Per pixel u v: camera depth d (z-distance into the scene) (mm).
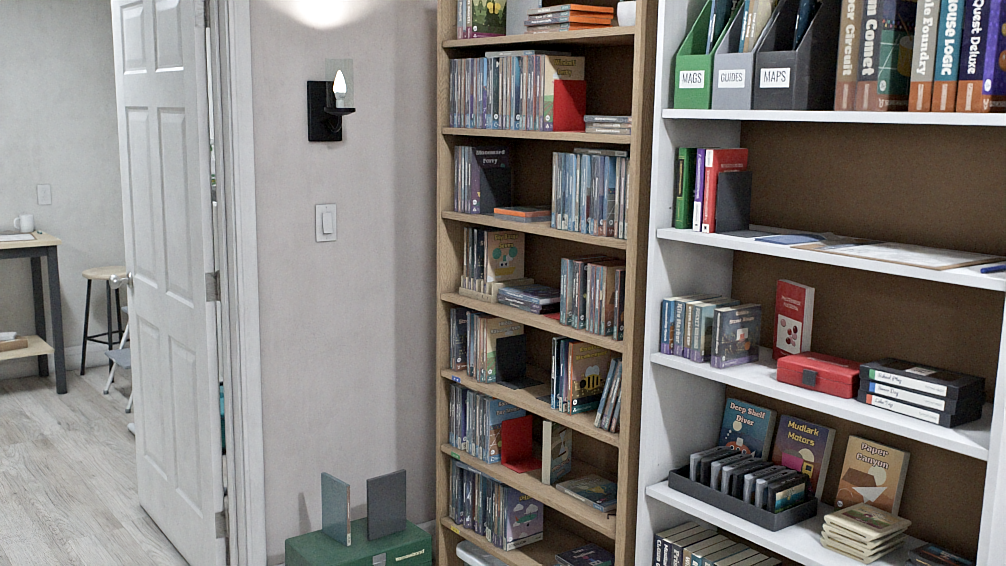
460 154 2750
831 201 2079
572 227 2386
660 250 2153
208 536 3133
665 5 2048
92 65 5610
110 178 5765
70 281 5718
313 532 2944
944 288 1897
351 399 3152
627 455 2290
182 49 2900
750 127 2230
